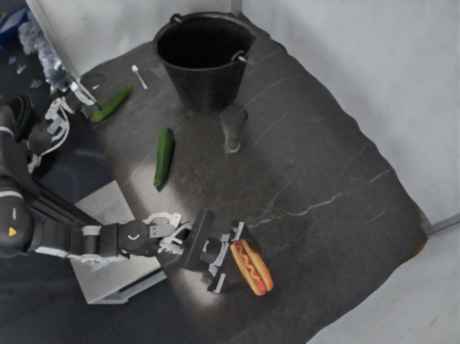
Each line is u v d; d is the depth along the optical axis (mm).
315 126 940
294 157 908
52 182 1737
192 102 883
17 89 1975
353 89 848
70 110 702
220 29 801
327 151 917
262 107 954
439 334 331
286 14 882
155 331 1531
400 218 867
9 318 1500
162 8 914
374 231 854
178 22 744
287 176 891
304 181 889
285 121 941
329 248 839
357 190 886
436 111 601
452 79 484
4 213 425
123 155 902
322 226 855
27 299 1540
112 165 893
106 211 1192
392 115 770
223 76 740
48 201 675
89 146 1803
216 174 888
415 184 831
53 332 1499
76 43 837
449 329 319
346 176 897
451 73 474
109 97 964
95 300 1126
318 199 875
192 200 867
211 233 844
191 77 727
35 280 1574
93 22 796
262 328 782
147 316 1550
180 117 939
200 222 569
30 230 470
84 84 675
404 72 611
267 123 937
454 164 629
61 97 681
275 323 786
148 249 613
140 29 965
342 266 827
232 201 868
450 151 620
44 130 681
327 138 930
